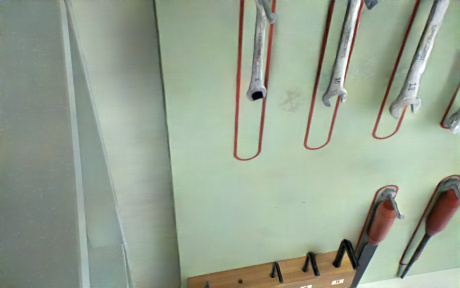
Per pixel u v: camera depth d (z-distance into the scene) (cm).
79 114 53.1
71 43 47.0
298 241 83.5
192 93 56.4
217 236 77.9
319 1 51.1
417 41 57.4
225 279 84.9
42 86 36.4
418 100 61.2
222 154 64.6
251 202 73.3
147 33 52.9
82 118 53.5
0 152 33.5
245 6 49.8
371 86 61.0
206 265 83.4
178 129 60.0
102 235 68.8
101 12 50.3
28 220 31.1
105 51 53.6
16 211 31.4
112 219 66.8
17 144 33.8
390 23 54.8
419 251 90.6
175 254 84.1
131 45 53.6
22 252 30.1
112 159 65.3
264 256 84.9
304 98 60.3
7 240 30.4
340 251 83.0
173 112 57.9
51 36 38.8
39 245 30.3
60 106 35.5
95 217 65.8
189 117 58.9
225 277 85.1
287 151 66.6
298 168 69.7
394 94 62.8
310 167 70.0
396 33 55.9
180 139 61.3
